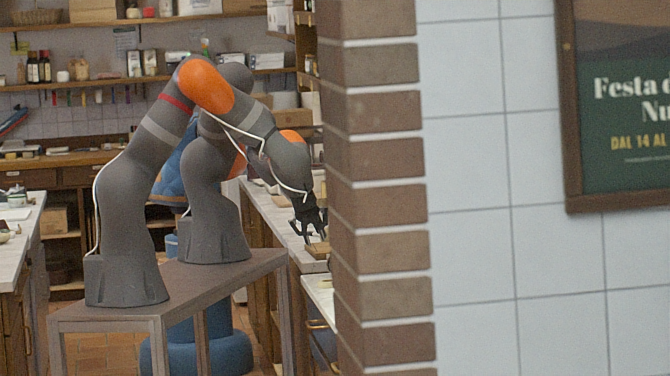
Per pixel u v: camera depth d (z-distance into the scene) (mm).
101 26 11704
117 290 5466
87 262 5524
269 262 6352
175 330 8637
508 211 2845
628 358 2892
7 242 7124
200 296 5643
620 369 2890
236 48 11873
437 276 2828
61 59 11664
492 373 2851
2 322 6133
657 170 2879
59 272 11105
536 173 2851
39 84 11414
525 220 2851
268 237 8288
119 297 5460
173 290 5741
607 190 2865
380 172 2804
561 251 2864
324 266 6332
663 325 2901
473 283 2840
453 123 2823
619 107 2863
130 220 5461
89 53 11696
